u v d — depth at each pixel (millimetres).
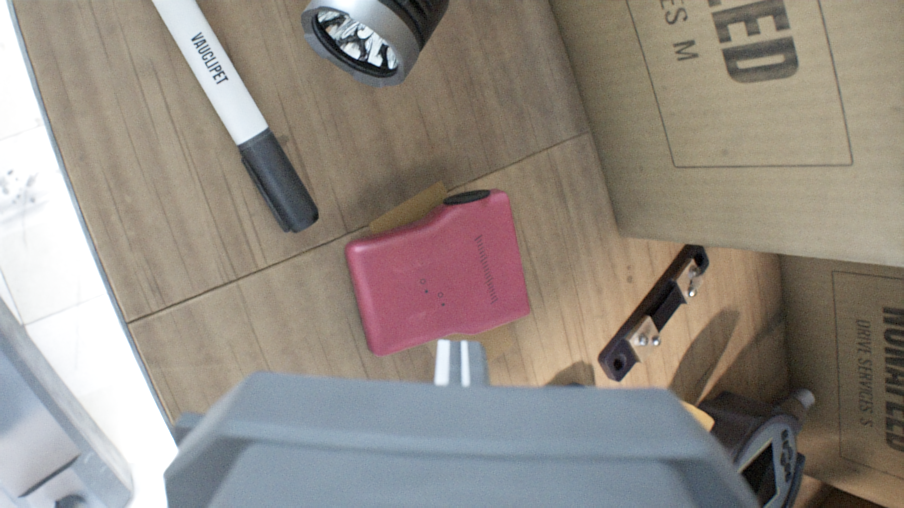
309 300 307
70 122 264
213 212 289
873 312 392
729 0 254
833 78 223
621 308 389
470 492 94
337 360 313
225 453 111
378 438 107
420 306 297
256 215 297
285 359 302
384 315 293
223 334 291
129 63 273
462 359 171
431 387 126
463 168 340
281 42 301
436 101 333
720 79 275
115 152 271
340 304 313
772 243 279
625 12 312
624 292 390
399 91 325
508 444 104
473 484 96
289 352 303
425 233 296
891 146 210
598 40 338
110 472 839
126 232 274
